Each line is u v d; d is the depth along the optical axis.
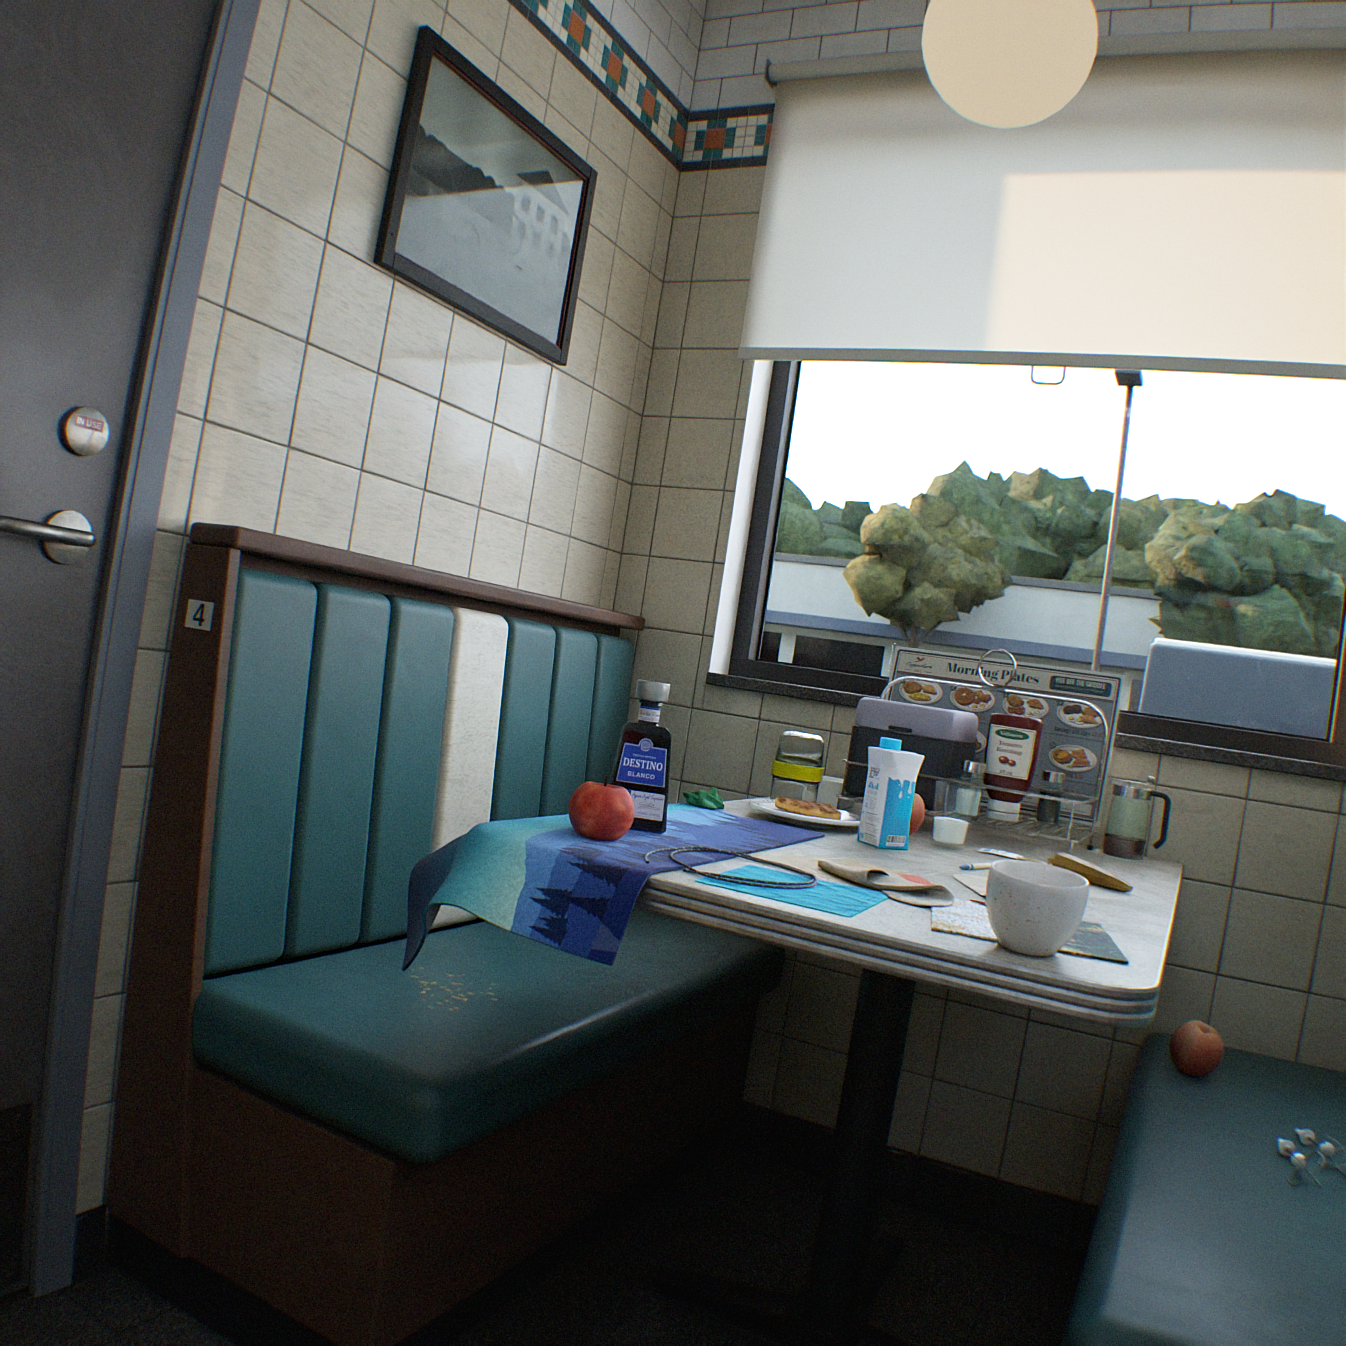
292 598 1.486
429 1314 1.294
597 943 1.037
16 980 1.287
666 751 1.327
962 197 2.129
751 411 2.348
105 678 1.341
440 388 1.847
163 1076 1.366
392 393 1.743
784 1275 1.719
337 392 1.638
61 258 1.226
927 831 1.797
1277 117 1.860
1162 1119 1.373
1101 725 1.868
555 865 1.102
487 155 1.854
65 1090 1.342
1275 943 1.788
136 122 1.282
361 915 1.662
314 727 1.541
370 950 1.653
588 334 2.218
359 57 1.572
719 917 1.035
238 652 1.409
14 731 1.256
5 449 1.202
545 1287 1.587
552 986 1.621
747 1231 1.853
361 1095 1.220
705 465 2.369
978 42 1.419
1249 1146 1.300
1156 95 1.965
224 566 1.381
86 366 1.279
